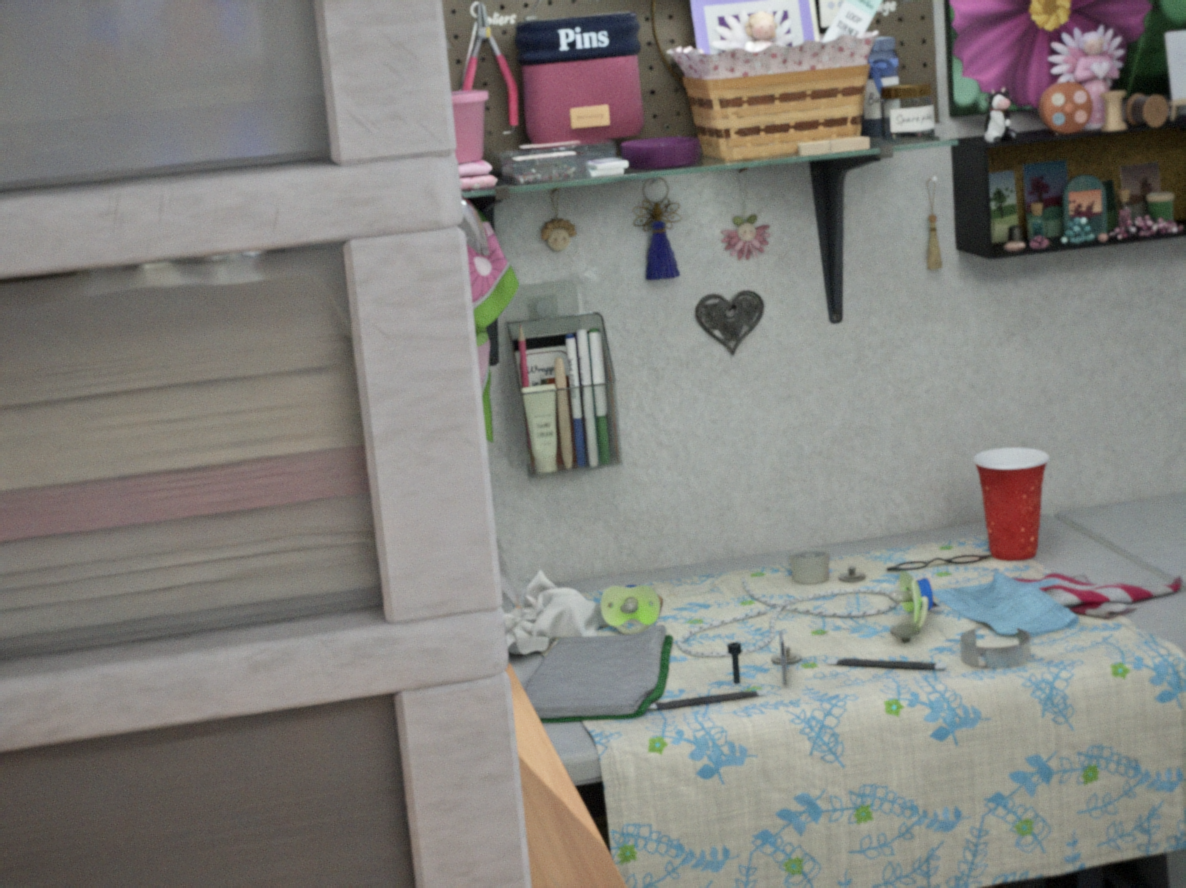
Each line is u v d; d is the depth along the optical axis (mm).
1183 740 1866
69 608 853
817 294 2271
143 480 854
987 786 1834
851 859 1820
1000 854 1851
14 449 833
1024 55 2244
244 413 853
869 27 2197
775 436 2295
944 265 2295
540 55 2067
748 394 2279
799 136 2056
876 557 2249
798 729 1794
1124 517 2326
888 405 2315
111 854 881
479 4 2082
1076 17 2247
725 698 1847
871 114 2150
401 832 901
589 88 2089
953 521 2361
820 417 2302
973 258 2300
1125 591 2018
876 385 2307
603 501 2269
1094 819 1862
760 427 2289
